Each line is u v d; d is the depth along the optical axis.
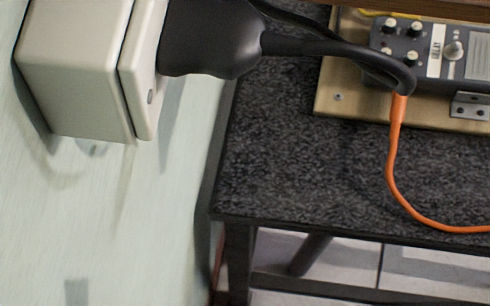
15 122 0.322
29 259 0.371
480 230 0.915
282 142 0.954
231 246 1.078
